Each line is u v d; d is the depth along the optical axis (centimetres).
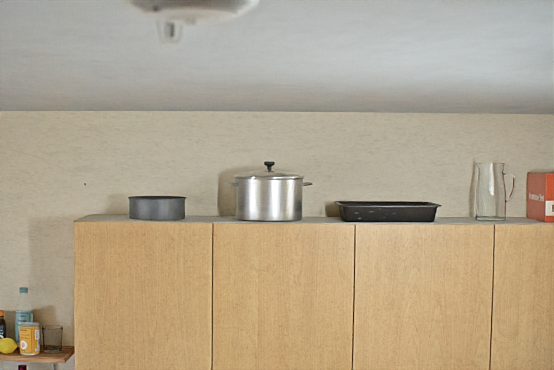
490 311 292.3
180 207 309.6
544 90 199.4
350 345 294.8
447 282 293.0
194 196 329.2
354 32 107.5
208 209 328.9
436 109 297.3
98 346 299.2
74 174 331.4
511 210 323.2
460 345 292.9
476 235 292.4
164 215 305.3
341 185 326.4
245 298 296.5
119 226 298.5
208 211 328.9
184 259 297.5
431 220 299.9
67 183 331.6
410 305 293.7
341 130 326.2
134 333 298.5
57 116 331.6
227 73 167.0
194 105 286.0
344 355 295.0
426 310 293.4
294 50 127.8
